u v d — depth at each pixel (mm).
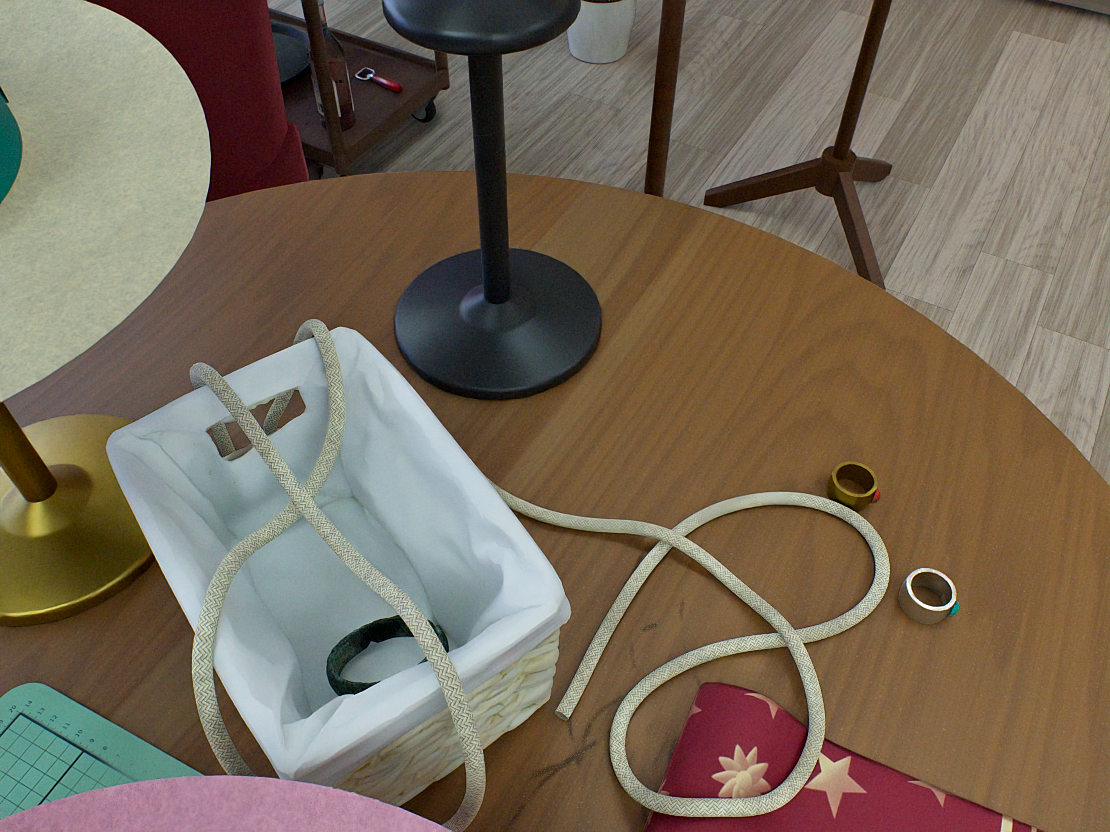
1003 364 1797
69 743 548
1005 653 590
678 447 694
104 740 549
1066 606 612
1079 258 1997
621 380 737
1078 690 575
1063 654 590
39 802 526
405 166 2192
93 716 558
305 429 589
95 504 635
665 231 855
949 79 2451
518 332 743
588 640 594
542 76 2448
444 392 728
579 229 856
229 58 1502
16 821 355
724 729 532
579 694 563
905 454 692
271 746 405
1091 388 1759
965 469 683
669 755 548
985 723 561
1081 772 543
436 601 559
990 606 612
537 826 522
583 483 673
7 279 395
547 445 695
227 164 1610
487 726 529
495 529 482
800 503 656
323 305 789
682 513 657
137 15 1309
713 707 544
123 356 750
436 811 527
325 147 1985
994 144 2264
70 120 470
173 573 462
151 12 1328
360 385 558
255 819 360
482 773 434
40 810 357
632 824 523
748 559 633
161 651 588
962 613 608
